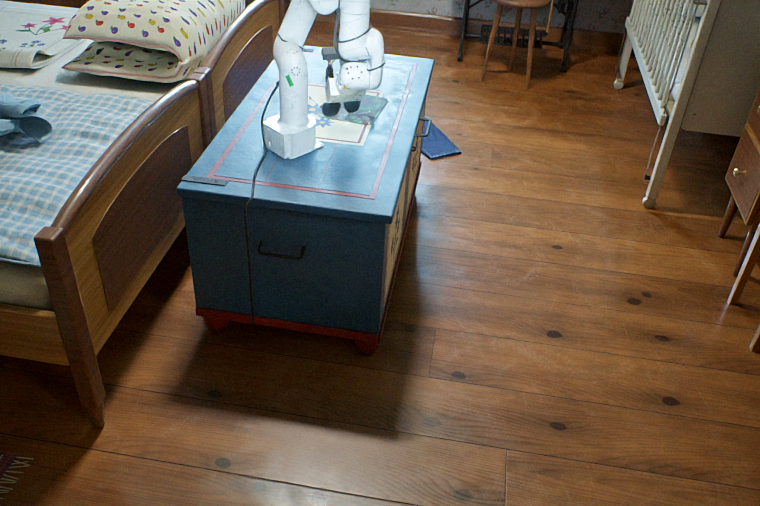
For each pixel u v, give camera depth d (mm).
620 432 2017
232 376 2119
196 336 2247
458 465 1902
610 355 2264
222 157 2049
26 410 1983
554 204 2968
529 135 3459
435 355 2228
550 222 2858
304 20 2014
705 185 3151
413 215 2853
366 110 2331
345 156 2085
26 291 1716
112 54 2567
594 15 4329
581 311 2429
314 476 1854
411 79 2556
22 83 2538
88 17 2479
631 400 2116
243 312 2159
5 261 1673
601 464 1926
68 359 1783
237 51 2617
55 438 1912
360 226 1906
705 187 3137
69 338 1736
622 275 2601
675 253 2727
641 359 2256
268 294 2100
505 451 1946
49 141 2068
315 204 1877
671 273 2624
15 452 1871
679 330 2375
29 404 2000
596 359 2247
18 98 2226
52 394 2033
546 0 3639
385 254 1993
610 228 2843
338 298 2065
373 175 2005
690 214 2954
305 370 2152
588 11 4321
